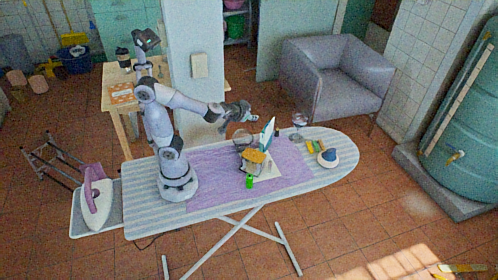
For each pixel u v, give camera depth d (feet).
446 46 6.698
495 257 6.141
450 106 6.519
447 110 6.666
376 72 7.757
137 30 3.580
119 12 10.247
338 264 5.961
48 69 11.452
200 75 4.667
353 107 7.875
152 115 2.851
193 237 6.321
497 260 6.091
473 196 6.660
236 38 13.089
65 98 10.026
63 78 10.768
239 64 12.155
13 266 5.702
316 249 6.195
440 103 7.556
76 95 10.178
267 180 3.841
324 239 6.374
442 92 7.270
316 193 7.306
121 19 10.284
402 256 6.119
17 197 6.925
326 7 10.088
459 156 6.272
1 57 11.231
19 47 10.440
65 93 10.253
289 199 7.148
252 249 6.158
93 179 3.595
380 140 8.868
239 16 13.108
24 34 11.008
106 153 8.117
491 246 6.332
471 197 6.697
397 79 8.291
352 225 6.651
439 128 6.860
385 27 15.605
